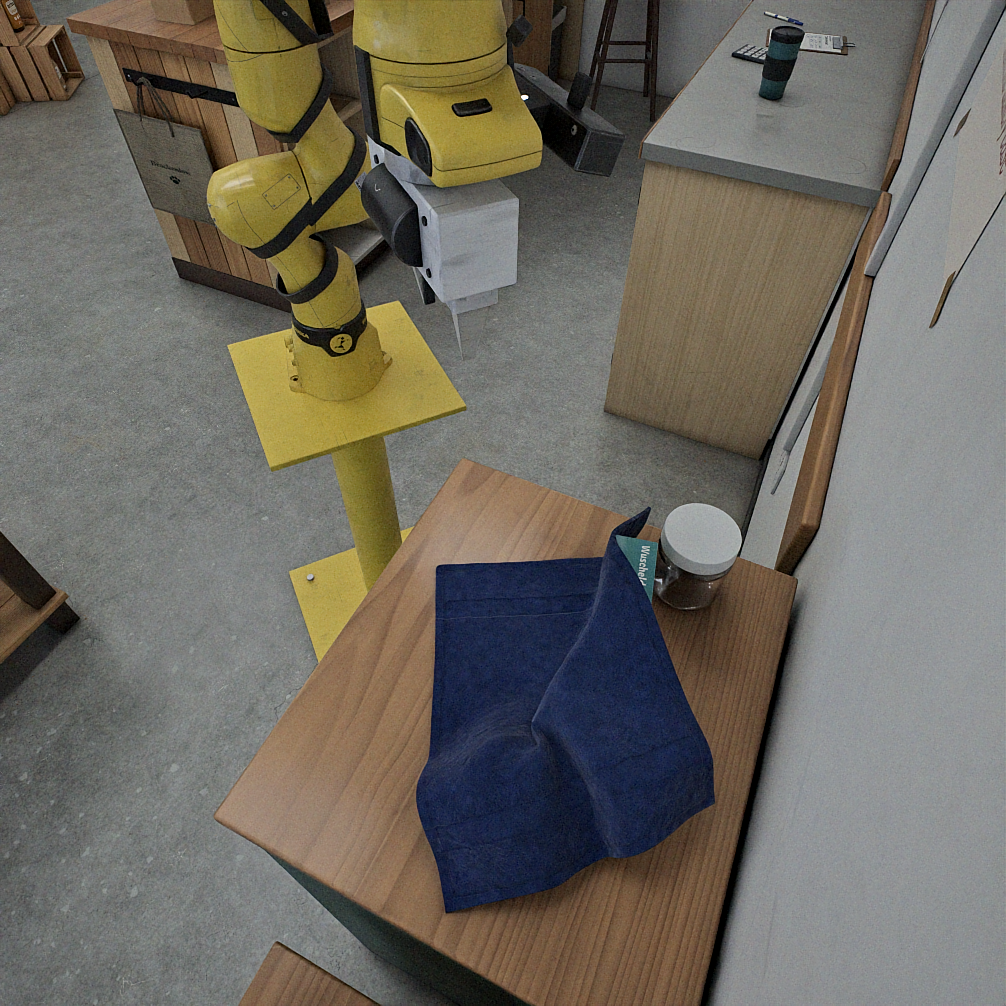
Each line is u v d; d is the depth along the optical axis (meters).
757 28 2.202
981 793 0.279
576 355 2.552
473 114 0.373
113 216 3.160
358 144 0.937
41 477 2.147
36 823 1.508
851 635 0.543
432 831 0.587
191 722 1.655
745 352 1.965
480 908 0.582
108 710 1.672
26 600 1.687
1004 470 0.372
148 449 2.227
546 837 0.571
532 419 2.333
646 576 0.655
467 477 0.892
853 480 0.752
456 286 0.445
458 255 0.429
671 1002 0.542
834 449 0.931
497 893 0.571
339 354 1.131
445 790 0.592
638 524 0.750
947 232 0.740
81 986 1.323
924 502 0.485
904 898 0.310
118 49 2.162
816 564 0.785
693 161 1.648
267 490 2.121
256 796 0.638
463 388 2.430
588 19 4.000
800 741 0.578
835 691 0.531
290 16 0.770
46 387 2.413
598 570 0.795
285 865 0.754
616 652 0.626
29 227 3.092
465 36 0.363
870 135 1.701
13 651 1.769
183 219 2.589
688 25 3.807
